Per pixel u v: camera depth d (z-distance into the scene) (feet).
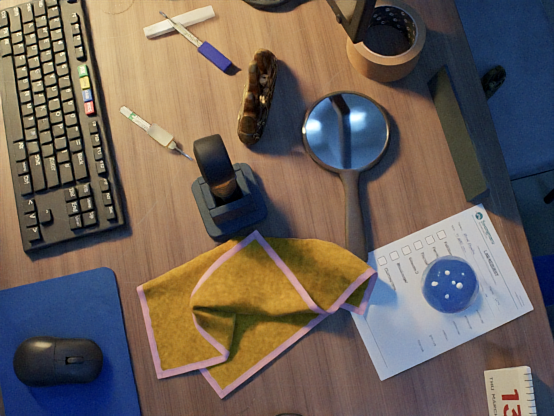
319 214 2.695
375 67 2.716
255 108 2.649
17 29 2.879
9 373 2.547
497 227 2.665
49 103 2.782
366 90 2.826
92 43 2.916
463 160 2.663
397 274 2.623
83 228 2.661
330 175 2.735
